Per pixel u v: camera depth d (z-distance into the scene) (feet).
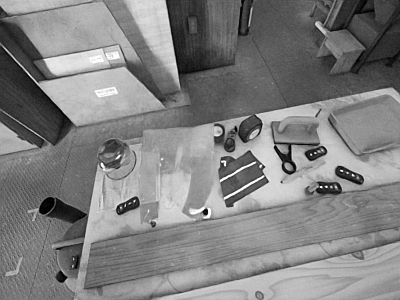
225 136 2.014
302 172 1.703
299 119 1.738
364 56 5.934
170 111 6.191
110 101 5.579
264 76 6.694
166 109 6.230
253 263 1.393
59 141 5.921
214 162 1.862
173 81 6.169
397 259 1.282
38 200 4.920
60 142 5.896
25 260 4.184
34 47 4.434
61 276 2.273
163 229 1.514
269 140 1.941
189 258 1.391
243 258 1.415
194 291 1.285
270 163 1.805
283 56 7.198
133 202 1.672
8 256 4.258
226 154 1.898
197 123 5.825
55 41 4.410
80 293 1.388
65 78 4.769
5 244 4.403
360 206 1.478
